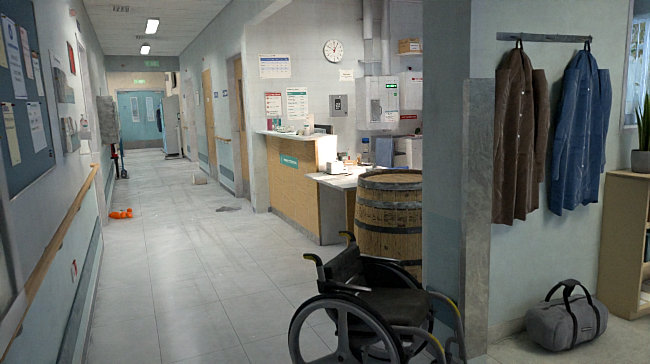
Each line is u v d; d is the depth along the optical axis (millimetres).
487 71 2000
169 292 3409
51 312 1828
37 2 2356
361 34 6028
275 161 5409
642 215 2588
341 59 5959
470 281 2145
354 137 6216
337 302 1886
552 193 2528
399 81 6225
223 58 6639
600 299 2887
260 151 5677
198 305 3166
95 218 4108
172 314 3043
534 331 2438
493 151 2246
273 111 5665
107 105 6159
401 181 3106
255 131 5587
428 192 2330
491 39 1982
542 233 2607
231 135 6644
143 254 4326
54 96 2561
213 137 8172
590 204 2752
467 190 2052
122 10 6137
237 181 6779
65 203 2513
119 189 7939
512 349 2472
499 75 2183
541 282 2667
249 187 6422
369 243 3041
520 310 2626
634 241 2646
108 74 15307
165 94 16153
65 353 1942
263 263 3959
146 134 16095
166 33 8151
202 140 9433
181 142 12538
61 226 1927
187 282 3591
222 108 7108
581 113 2466
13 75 1599
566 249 2719
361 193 3093
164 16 6645
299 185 4708
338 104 5925
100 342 2709
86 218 3410
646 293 2896
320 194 4288
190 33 8248
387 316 1935
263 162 5715
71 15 3929
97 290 3498
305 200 4588
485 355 2267
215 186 7884
